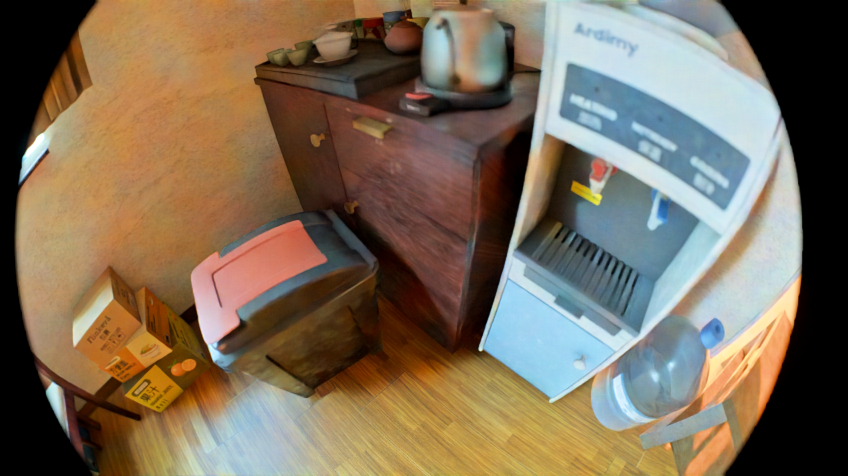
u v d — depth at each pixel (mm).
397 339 974
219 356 492
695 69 147
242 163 926
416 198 520
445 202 466
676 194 240
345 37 511
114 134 508
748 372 291
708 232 253
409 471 671
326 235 669
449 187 437
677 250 363
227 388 847
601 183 372
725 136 154
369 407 817
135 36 401
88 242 548
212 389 838
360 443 737
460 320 704
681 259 335
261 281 547
